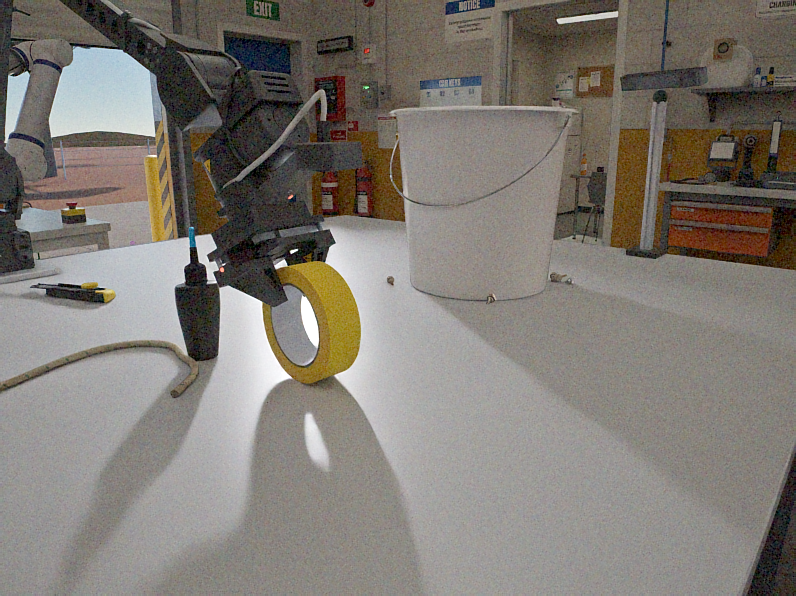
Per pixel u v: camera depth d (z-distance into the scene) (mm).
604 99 8379
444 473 393
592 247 1203
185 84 528
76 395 512
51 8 3537
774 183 2779
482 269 794
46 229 2020
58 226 2088
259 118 487
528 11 4035
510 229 778
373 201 5293
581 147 8759
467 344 641
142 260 1097
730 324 701
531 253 805
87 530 332
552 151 773
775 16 3023
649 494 366
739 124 3254
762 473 385
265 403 499
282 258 585
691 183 3020
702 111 3369
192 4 4462
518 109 714
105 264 1064
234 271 514
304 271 510
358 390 525
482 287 803
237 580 295
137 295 848
